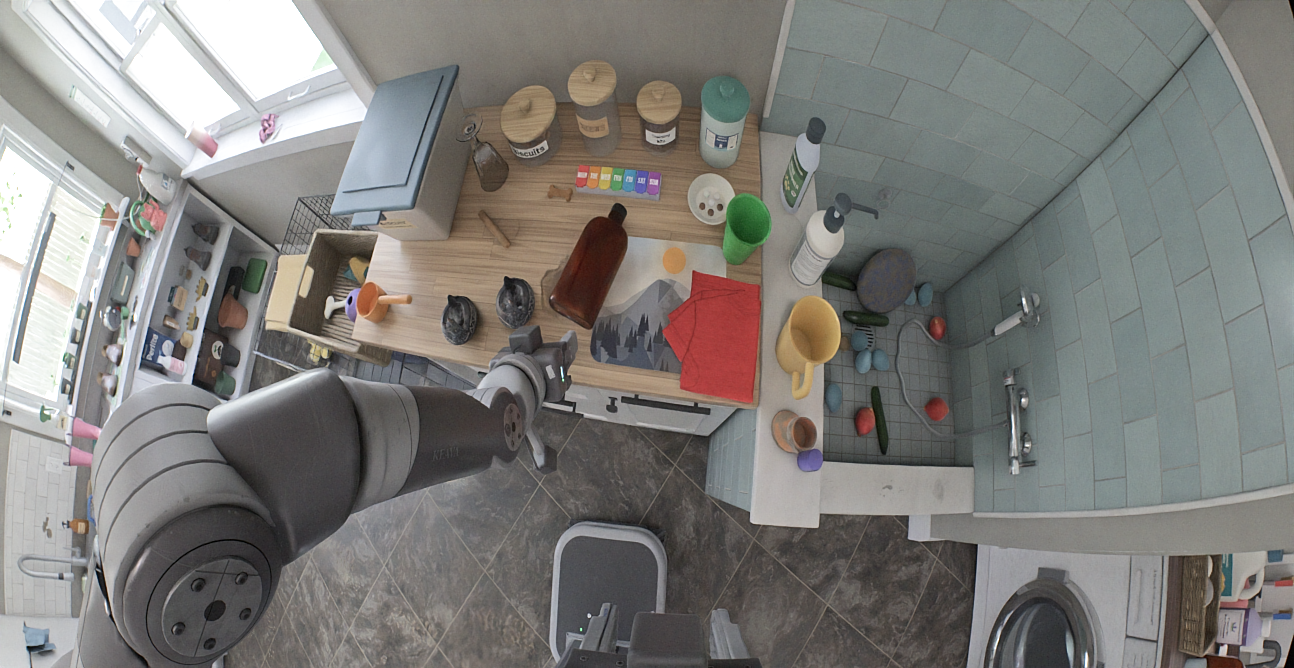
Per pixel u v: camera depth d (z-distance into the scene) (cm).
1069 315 61.1
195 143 96.2
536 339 46.9
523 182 82.1
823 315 62.4
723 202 75.0
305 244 185.9
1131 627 37.3
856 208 53.9
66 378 68.1
